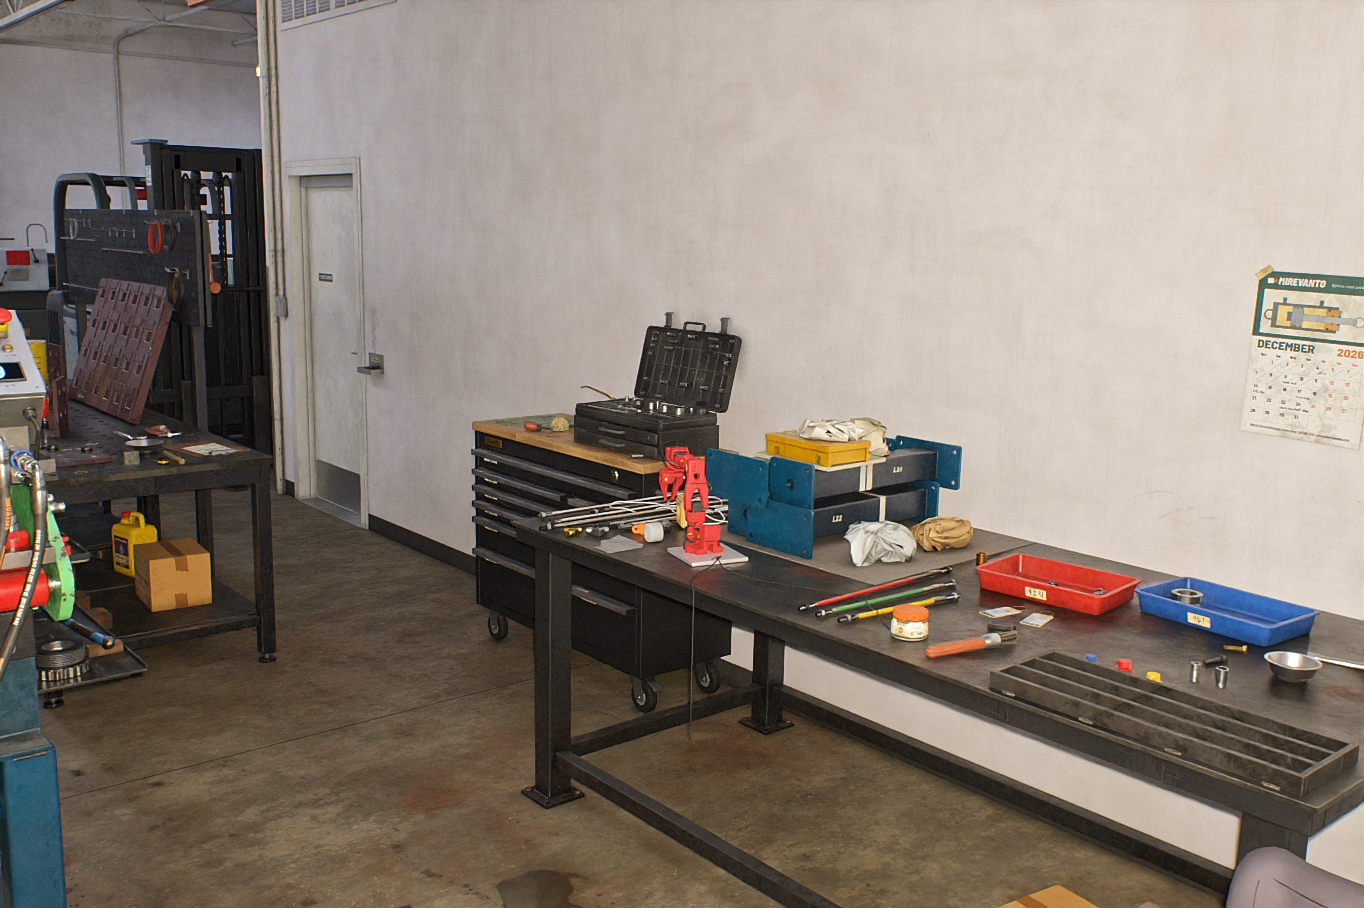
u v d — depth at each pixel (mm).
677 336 4985
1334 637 2913
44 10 12195
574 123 5433
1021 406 3816
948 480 3914
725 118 4698
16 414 2371
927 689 2667
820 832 3805
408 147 6580
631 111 5123
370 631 5571
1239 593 3085
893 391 4199
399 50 6553
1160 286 3432
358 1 6838
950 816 3927
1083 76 3548
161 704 4691
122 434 5378
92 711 4612
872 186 4182
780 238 4537
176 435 5484
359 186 7038
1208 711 2347
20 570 2328
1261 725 2333
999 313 3844
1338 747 2229
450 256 6358
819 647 2906
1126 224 3491
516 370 5986
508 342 6016
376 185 6898
